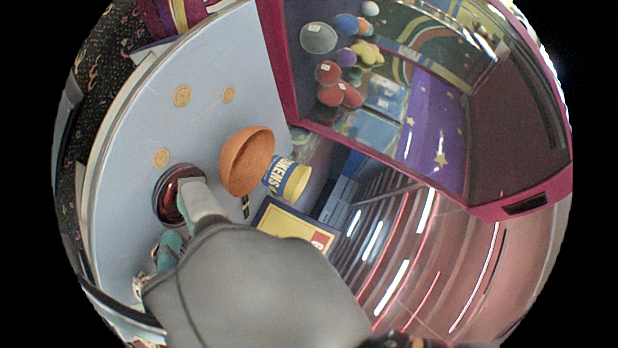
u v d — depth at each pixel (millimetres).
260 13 244
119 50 214
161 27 299
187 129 171
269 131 273
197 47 121
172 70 110
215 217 54
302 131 763
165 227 177
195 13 249
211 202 66
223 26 130
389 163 593
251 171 316
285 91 495
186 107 154
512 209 290
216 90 186
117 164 84
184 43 104
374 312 4590
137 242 121
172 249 99
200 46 123
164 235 105
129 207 108
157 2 150
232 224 51
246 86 237
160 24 279
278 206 534
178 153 171
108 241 67
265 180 372
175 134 155
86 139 213
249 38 180
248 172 313
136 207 119
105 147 66
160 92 110
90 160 151
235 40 162
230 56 173
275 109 358
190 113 164
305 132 761
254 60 218
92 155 158
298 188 433
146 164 126
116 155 81
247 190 293
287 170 361
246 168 311
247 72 221
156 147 134
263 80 267
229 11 122
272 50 349
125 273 85
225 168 212
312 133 769
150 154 128
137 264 115
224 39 146
